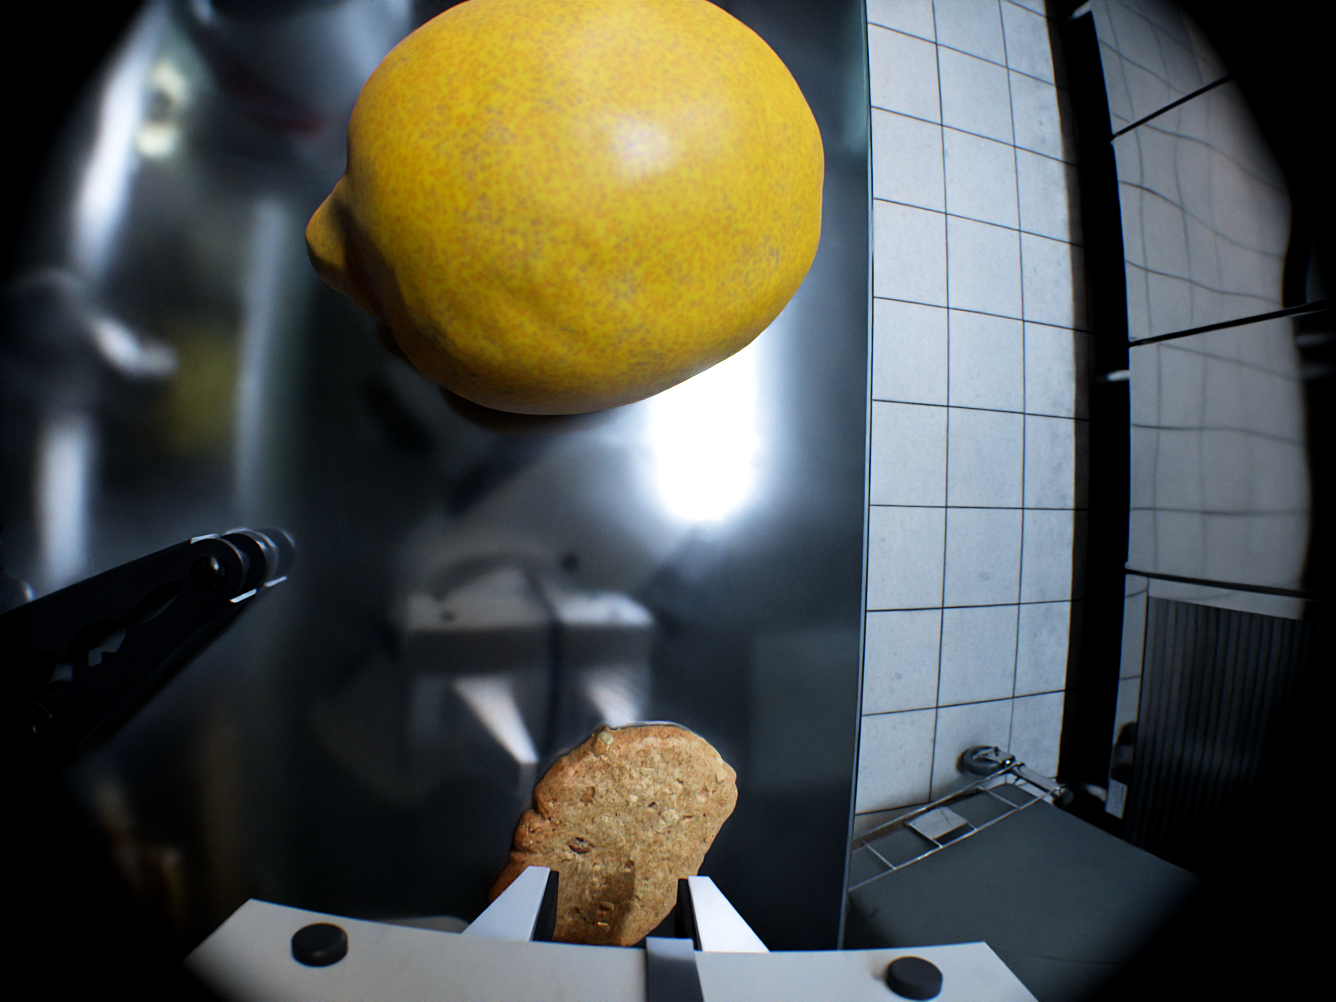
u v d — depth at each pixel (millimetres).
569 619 145
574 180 77
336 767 131
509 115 75
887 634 1137
